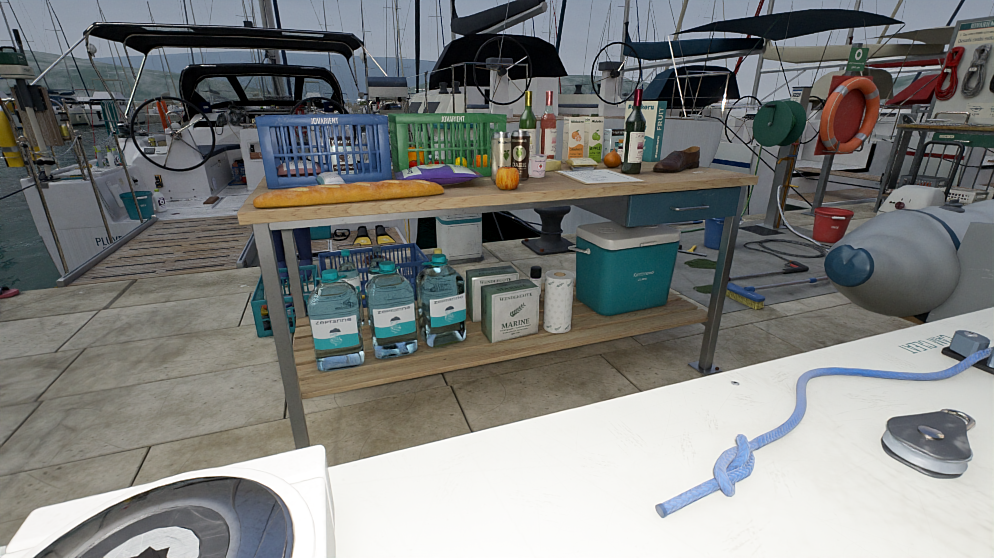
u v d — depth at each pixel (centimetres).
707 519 30.1
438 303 163.4
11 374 199.1
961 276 152.0
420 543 28.5
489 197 137.0
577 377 195.9
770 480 33.2
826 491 32.2
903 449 34.9
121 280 305.4
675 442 36.9
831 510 30.7
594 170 181.9
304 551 21.6
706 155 643.6
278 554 20.9
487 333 175.3
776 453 35.7
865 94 433.5
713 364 205.2
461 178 145.7
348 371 157.2
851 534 29.0
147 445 157.8
